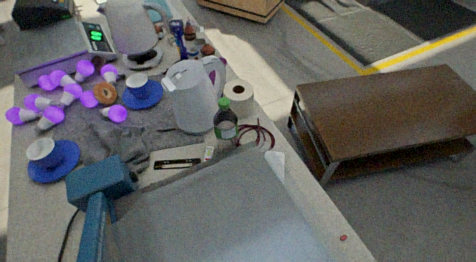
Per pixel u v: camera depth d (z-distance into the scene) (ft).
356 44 8.814
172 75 2.278
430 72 5.715
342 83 5.464
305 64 8.113
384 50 8.633
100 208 1.759
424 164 5.930
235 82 2.800
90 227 1.580
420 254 4.754
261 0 8.636
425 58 8.369
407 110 5.008
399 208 5.291
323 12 10.147
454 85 5.460
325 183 5.200
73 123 2.838
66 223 2.185
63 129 2.787
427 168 5.866
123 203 2.008
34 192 2.355
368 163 5.332
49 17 3.639
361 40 8.960
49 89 3.111
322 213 2.252
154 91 3.074
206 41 3.812
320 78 7.716
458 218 5.165
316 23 9.608
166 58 3.564
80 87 3.027
